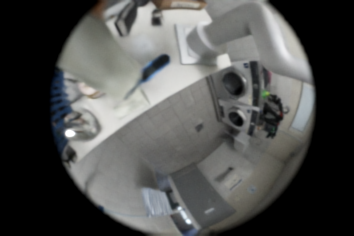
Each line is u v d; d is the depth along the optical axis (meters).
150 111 1.116
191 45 0.212
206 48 0.189
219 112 1.578
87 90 0.095
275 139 0.773
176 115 1.312
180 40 0.211
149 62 0.209
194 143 1.678
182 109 1.328
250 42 0.643
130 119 0.226
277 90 0.600
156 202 0.293
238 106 1.036
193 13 0.195
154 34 0.183
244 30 0.077
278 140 0.677
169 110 1.238
